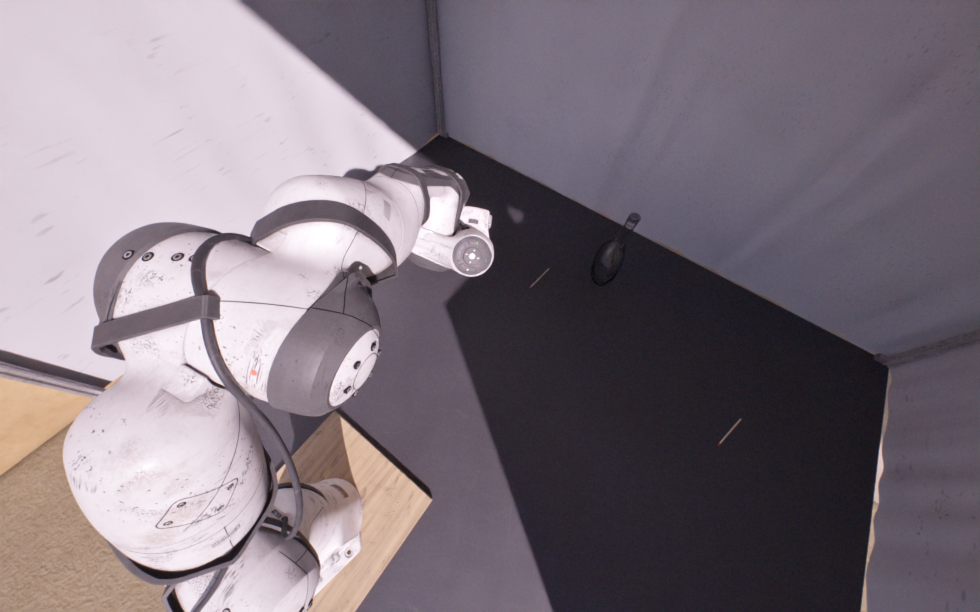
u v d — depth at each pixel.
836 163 0.701
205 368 0.237
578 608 0.647
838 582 0.678
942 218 0.662
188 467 0.224
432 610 0.639
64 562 1.311
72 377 0.756
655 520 0.721
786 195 0.794
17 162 0.533
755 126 0.736
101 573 1.298
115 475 0.203
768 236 0.880
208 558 0.295
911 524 0.669
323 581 0.636
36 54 0.491
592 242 1.093
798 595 0.666
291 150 0.884
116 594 1.269
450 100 1.206
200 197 0.766
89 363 0.767
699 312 0.976
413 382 0.852
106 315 0.239
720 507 0.736
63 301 0.666
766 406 0.848
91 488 0.204
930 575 0.601
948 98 0.556
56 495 1.417
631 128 0.894
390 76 1.014
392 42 0.957
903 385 0.849
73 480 0.206
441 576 0.665
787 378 0.885
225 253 0.253
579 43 0.832
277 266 0.259
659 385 0.866
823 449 0.801
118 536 0.232
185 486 0.228
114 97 0.576
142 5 0.550
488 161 1.272
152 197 0.696
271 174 0.879
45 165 0.558
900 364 0.883
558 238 1.097
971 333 0.754
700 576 0.676
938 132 0.588
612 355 0.903
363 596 0.634
